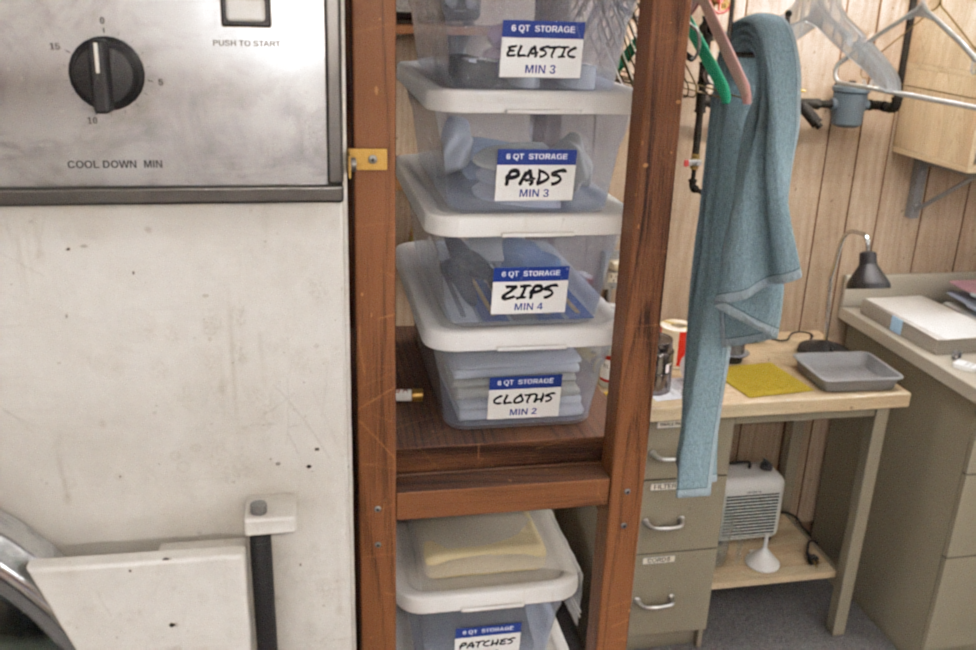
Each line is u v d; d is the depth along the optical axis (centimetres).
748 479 277.2
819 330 291.5
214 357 75.0
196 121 65.8
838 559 299.1
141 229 70.5
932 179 281.0
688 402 158.7
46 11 61.6
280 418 77.9
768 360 264.7
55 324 71.7
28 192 64.7
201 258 72.1
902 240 286.2
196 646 77.4
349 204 118.4
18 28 61.6
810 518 316.3
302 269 74.0
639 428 92.2
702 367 151.4
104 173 65.8
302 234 73.0
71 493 76.6
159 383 74.9
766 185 132.7
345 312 80.6
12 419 73.6
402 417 98.6
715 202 144.3
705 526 251.7
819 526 310.1
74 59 62.0
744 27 134.7
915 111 262.9
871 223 282.1
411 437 94.3
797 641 271.8
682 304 279.2
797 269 134.2
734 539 282.9
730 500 276.6
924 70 258.3
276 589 83.4
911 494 261.1
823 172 273.4
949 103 134.4
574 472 94.8
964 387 233.8
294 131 67.3
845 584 268.6
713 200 146.9
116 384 74.2
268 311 74.6
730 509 277.7
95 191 65.5
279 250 73.1
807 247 280.7
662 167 83.4
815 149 270.3
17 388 72.8
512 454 94.7
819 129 268.4
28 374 72.6
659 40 79.5
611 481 93.9
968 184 284.0
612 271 266.2
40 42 62.1
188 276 72.4
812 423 303.3
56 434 74.7
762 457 303.8
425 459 93.0
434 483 91.7
